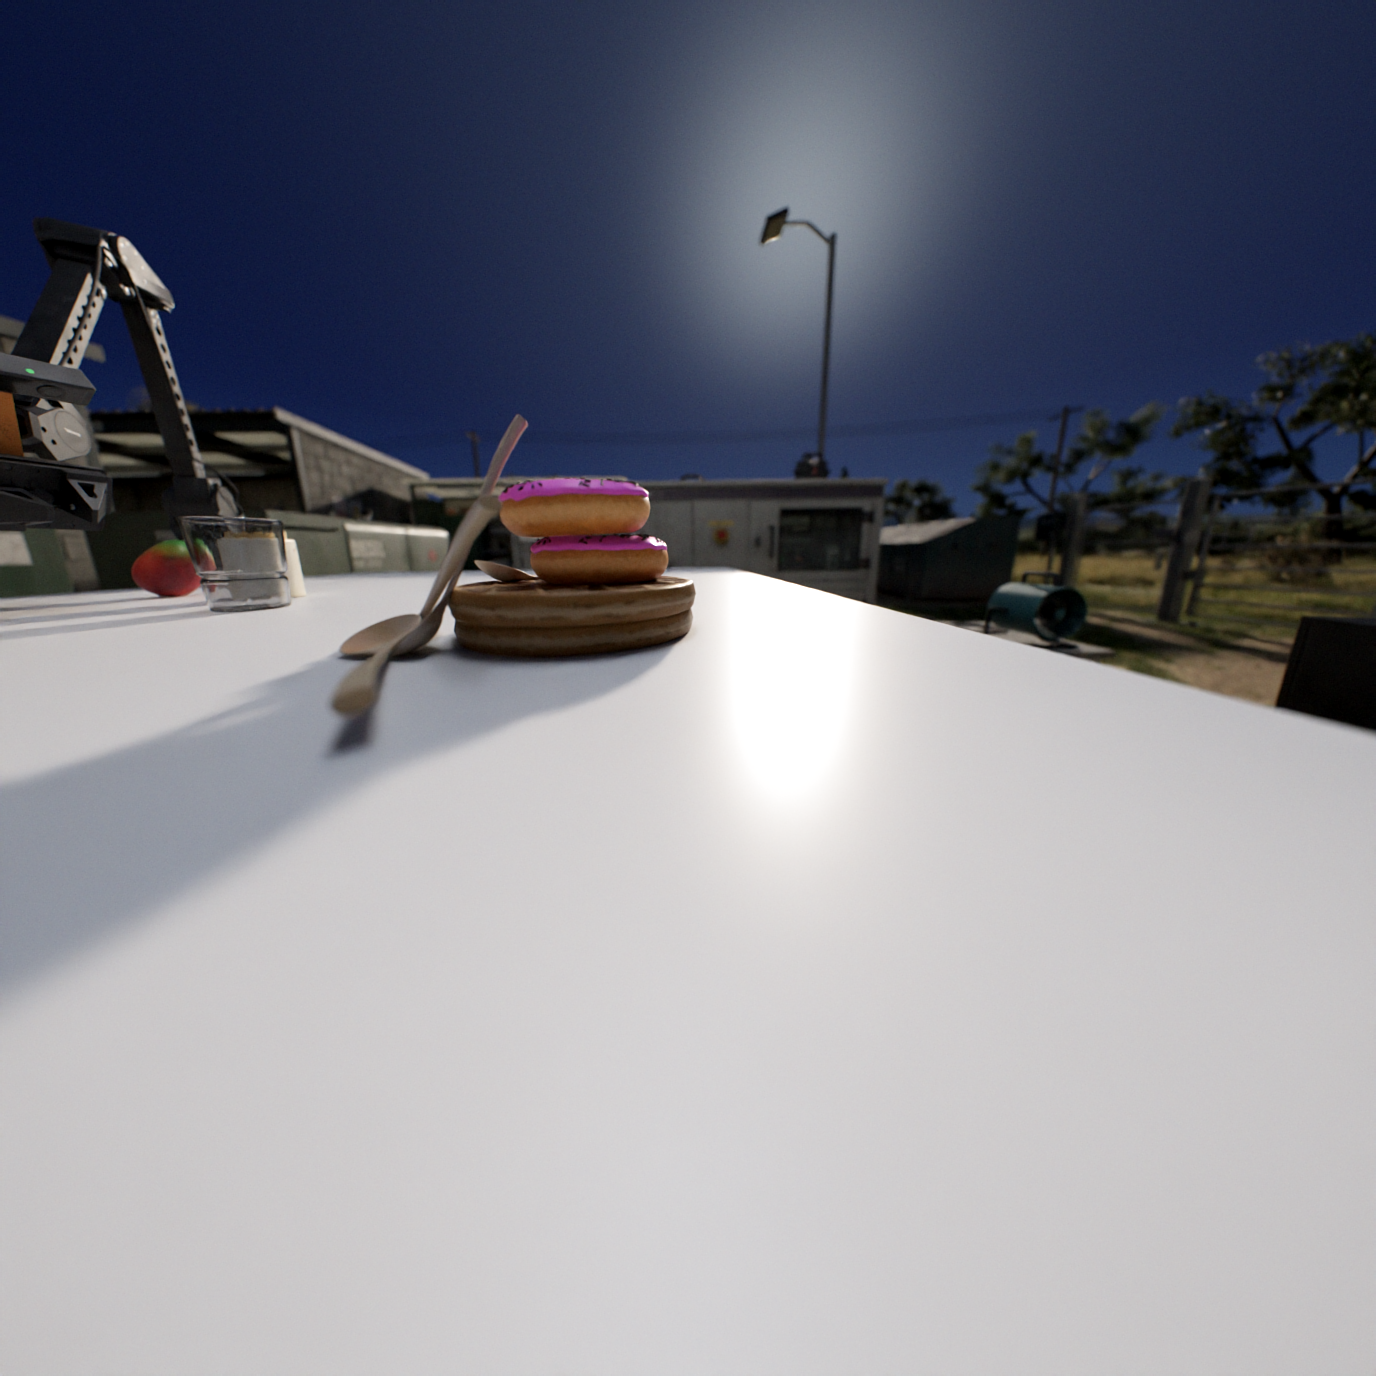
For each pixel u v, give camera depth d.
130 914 0.066
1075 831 0.082
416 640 0.223
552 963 0.057
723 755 0.114
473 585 0.294
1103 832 0.082
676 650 0.237
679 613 0.268
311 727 0.137
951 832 0.082
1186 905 0.065
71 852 0.080
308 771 0.109
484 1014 0.051
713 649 0.238
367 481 7.190
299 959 0.058
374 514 7.348
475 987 0.054
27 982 0.055
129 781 0.105
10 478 0.398
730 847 0.079
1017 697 0.155
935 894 0.067
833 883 0.070
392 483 7.838
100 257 0.580
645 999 0.052
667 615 0.246
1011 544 6.340
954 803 0.091
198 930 0.063
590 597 0.215
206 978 0.056
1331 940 0.059
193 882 0.072
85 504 0.427
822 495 2.055
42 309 0.537
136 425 5.720
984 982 0.054
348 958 0.058
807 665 0.202
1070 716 0.137
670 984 0.054
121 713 0.151
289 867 0.075
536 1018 0.050
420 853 0.078
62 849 0.081
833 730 0.129
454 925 0.063
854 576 2.141
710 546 2.100
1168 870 0.072
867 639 0.259
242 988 0.054
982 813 0.088
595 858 0.076
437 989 0.054
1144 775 0.102
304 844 0.081
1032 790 0.096
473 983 0.054
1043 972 0.055
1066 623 1.583
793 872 0.072
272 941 0.061
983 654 0.219
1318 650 0.956
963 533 6.298
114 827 0.087
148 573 0.572
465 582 0.838
